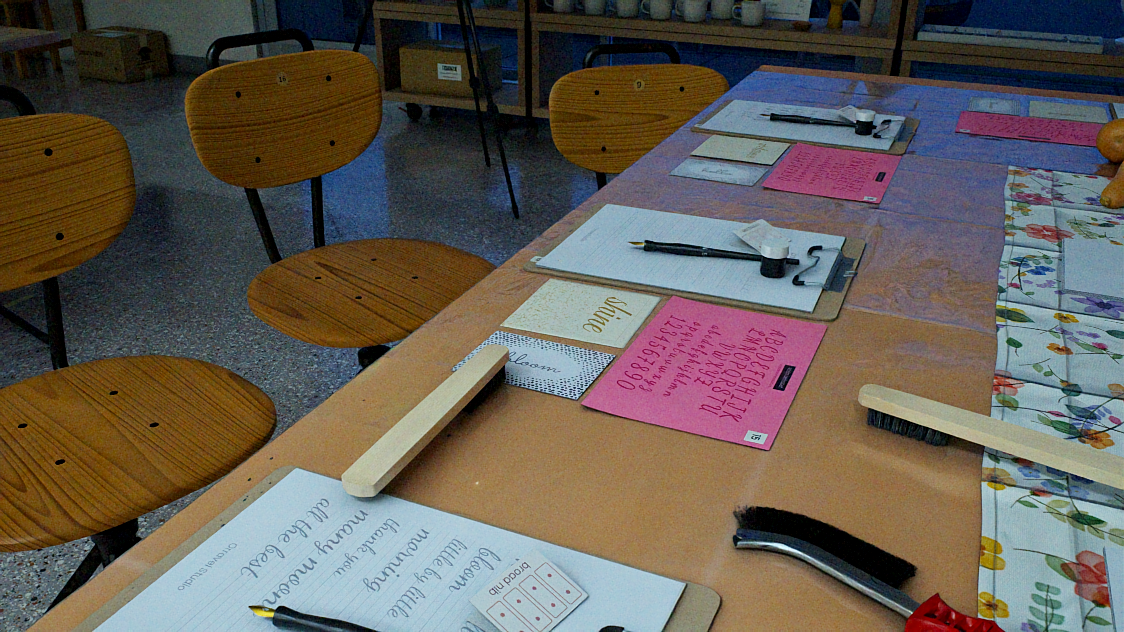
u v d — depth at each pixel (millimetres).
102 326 2698
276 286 1704
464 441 786
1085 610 612
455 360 910
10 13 5409
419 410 774
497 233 3363
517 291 1051
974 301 1035
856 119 1683
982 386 871
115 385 1378
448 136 4482
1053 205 1312
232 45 1702
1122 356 921
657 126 2069
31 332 2538
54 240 1363
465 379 817
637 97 2042
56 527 1099
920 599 623
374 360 1775
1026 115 1763
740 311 1006
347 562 643
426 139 4435
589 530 684
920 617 581
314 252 1850
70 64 5917
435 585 624
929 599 596
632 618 598
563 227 1229
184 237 3313
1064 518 697
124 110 4894
